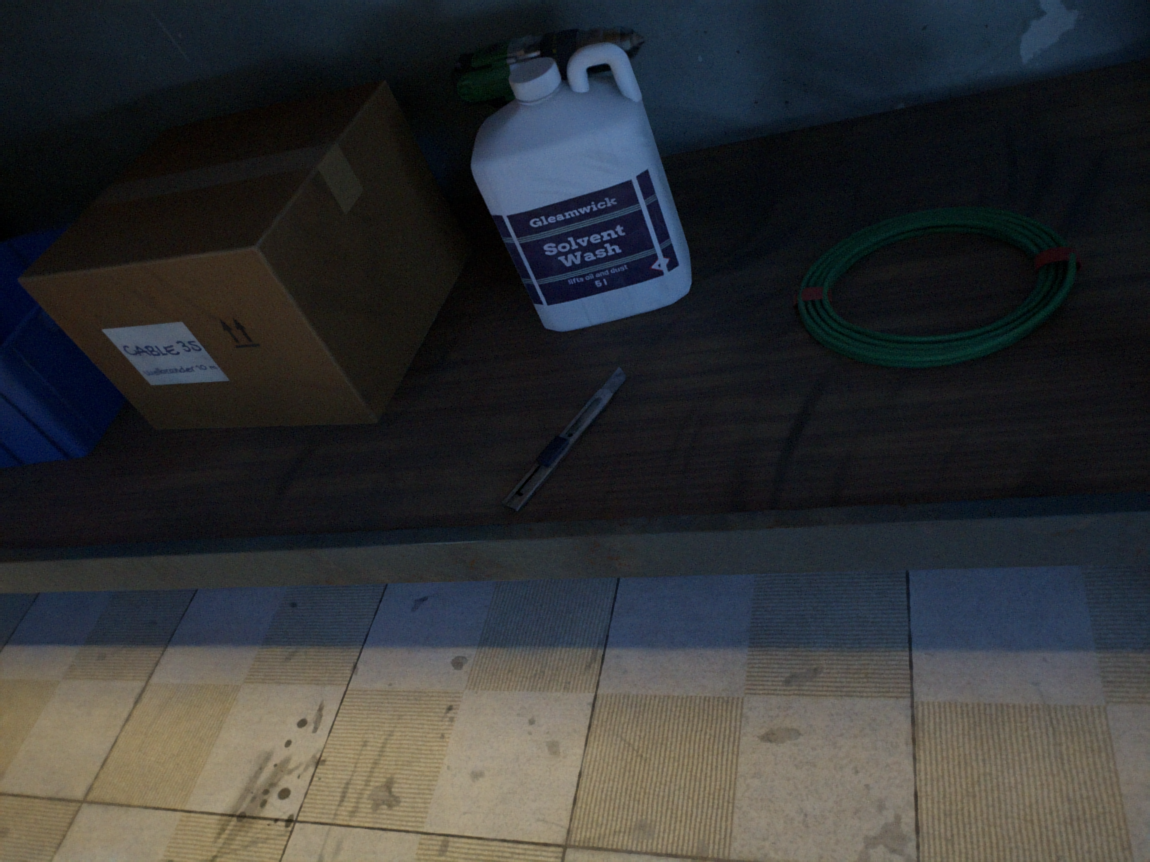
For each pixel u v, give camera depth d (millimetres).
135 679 1205
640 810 862
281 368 991
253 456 1057
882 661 880
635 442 865
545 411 939
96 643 1278
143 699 1175
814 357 862
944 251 900
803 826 804
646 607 1012
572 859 852
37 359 1118
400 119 1066
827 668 894
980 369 786
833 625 923
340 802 976
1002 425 740
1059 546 685
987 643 858
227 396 1062
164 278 933
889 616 909
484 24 1155
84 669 1251
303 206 919
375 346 1017
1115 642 820
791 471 780
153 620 1271
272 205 910
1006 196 924
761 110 1165
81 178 1477
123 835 1042
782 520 740
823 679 888
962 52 1065
